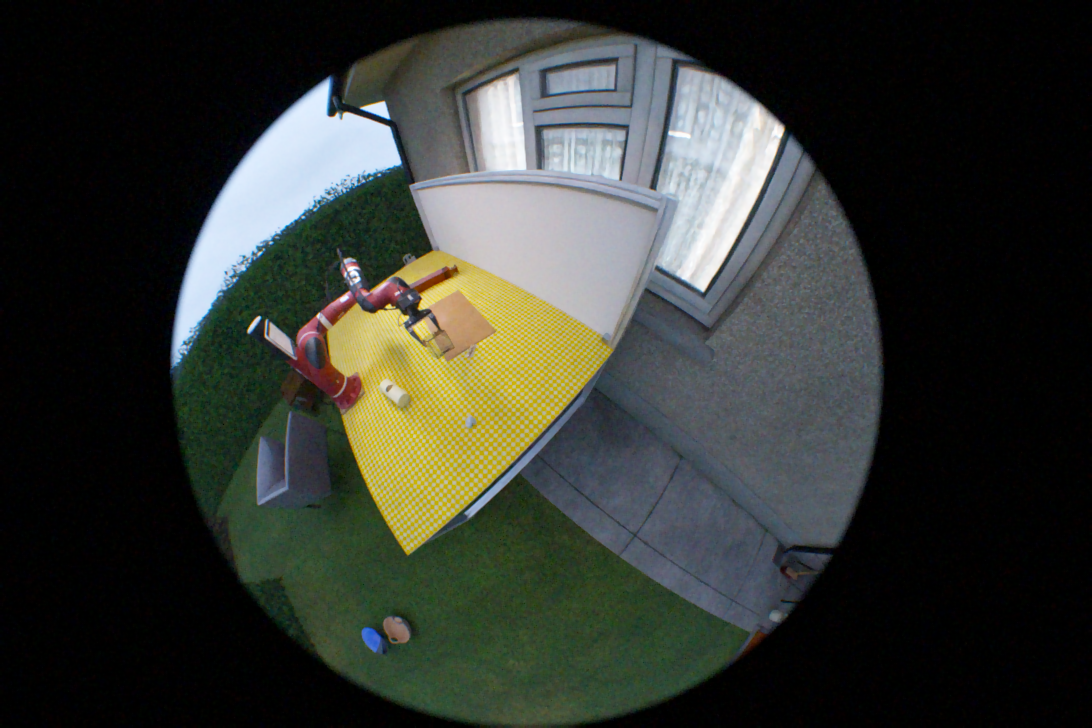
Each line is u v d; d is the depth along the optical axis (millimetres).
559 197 549
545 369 848
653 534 1045
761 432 622
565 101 352
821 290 182
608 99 278
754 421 641
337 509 1175
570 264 761
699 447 1093
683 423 1121
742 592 515
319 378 614
